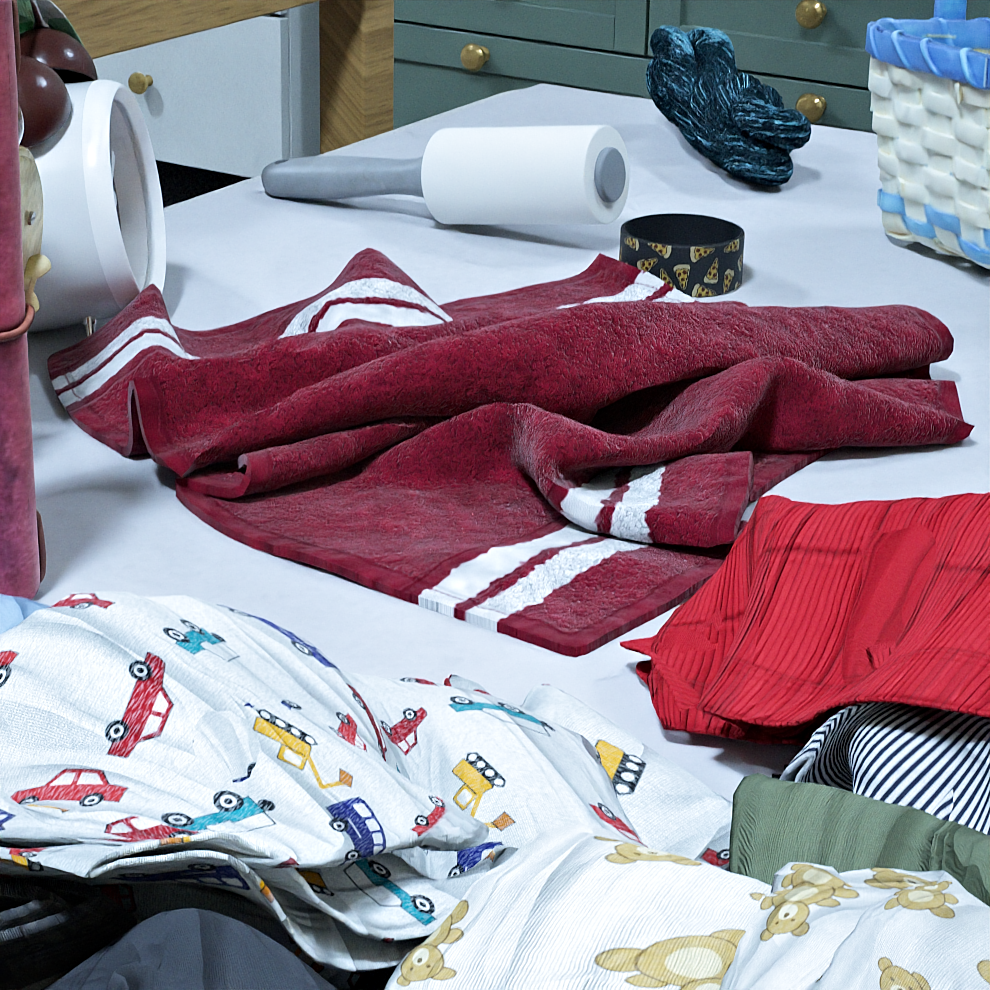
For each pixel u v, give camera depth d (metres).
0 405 0.880
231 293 1.271
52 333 1.205
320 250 1.345
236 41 3.281
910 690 0.728
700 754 0.818
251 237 1.365
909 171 1.326
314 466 1.007
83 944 0.567
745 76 1.506
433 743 0.703
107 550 0.963
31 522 0.905
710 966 0.570
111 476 1.035
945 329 1.147
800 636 0.798
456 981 0.567
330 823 0.593
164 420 1.025
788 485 1.041
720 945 0.573
